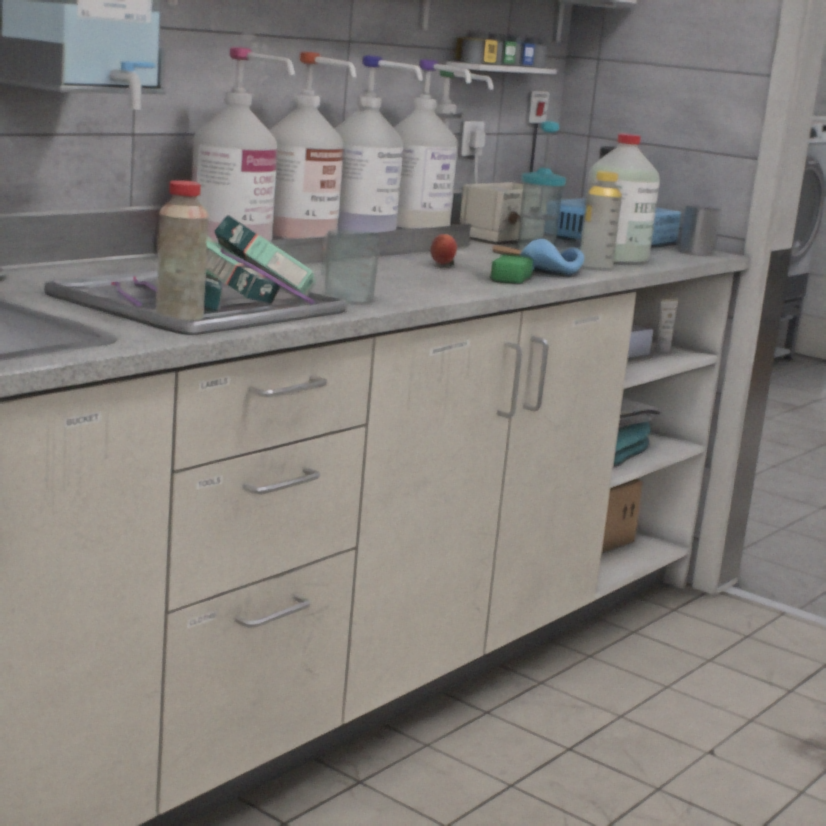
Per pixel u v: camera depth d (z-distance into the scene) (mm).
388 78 3164
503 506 2840
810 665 3291
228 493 2184
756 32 3363
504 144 3578
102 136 2575
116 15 2241
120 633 2072
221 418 2132
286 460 2275
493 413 2728
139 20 2279
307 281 2282
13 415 1824
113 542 2017
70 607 1982
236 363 2129
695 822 2573
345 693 2564
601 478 3143
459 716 2892
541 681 3084
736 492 3611
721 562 3646
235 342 2088
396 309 2400
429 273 2786
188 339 2045
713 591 3671
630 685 3103
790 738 2926
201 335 2078
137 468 2020
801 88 3341
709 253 3392
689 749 2841
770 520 4305
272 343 2152
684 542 3665
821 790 2728
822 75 6512
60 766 2040
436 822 2497
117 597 2050
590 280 2876
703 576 3675
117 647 2074
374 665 2613
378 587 2563
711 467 3610
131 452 2003
